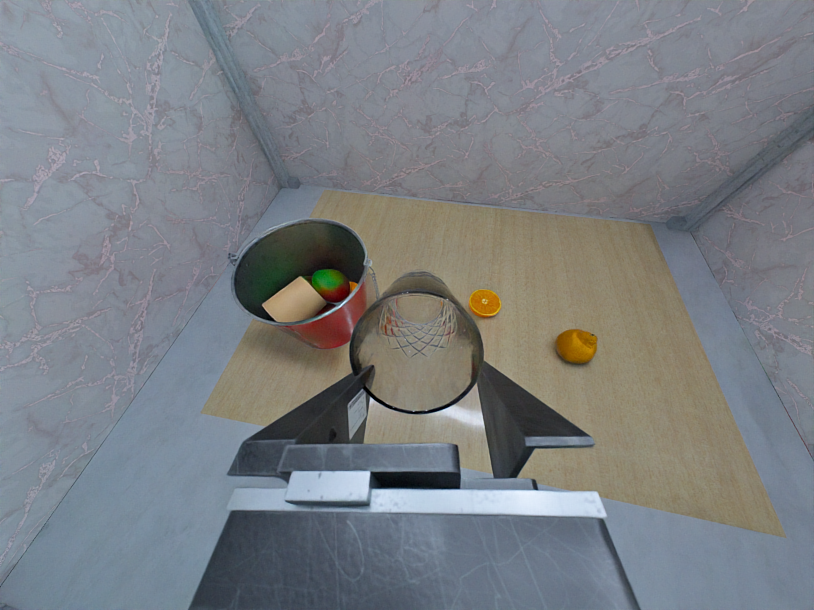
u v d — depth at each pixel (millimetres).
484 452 451
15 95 325
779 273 521
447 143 658
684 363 528
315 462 73
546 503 64
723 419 475
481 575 56
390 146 690
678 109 526
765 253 548
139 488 430
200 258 597
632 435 462
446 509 65
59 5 349
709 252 661
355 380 143
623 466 439
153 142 474
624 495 418
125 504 420
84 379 428
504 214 764
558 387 506
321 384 513
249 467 78
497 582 55
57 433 407
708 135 553
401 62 538
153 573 378
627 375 517
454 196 785
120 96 421
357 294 432
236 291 414
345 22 502
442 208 780
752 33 431
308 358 541
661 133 564
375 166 747
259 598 58
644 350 543
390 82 570
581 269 655
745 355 537
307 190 832
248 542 65
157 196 493
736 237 606
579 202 731
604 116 556
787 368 490
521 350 546
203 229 594
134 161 450
